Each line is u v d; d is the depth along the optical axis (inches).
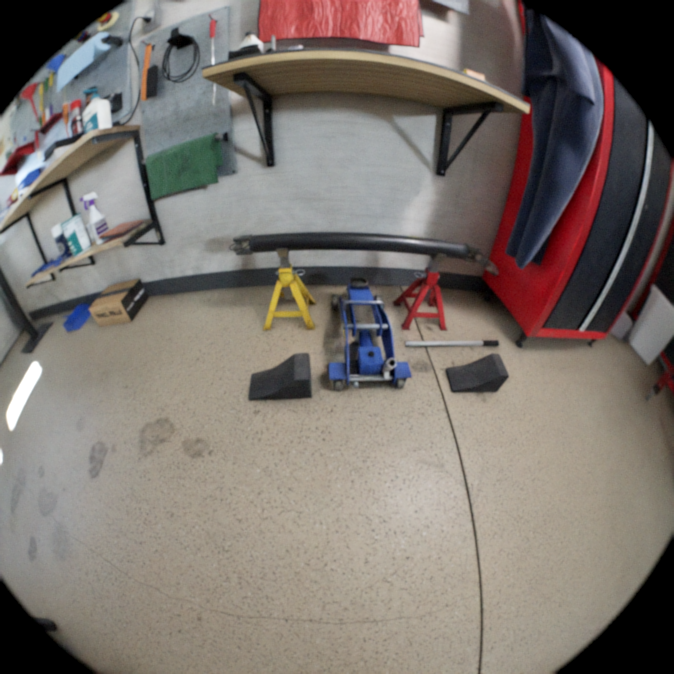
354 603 12.81
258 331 36.48
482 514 17.36
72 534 11.71
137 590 10.41
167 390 28.53
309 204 34.44
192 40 9.78
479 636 7.46
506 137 21.56
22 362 30.58
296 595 13.43
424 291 33.74
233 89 15.54
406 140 25.92
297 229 37.63
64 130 12.36
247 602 12.48
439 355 32.79
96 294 43.41
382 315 32.64
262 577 14.50
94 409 25.10
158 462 21.48
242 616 11.32
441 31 9.81
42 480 14.64
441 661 6.42
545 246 23.27
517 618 7.33
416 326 37.20
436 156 27.14
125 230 26.72
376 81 15.22
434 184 30.70
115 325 38.99
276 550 16.52
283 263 31.85
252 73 12.01
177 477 20.62
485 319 38.88
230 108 21.35
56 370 29.73
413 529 17.54
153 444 22.94
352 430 25.37
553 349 33.31
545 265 24.28
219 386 29.32
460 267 41.76
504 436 23.22
